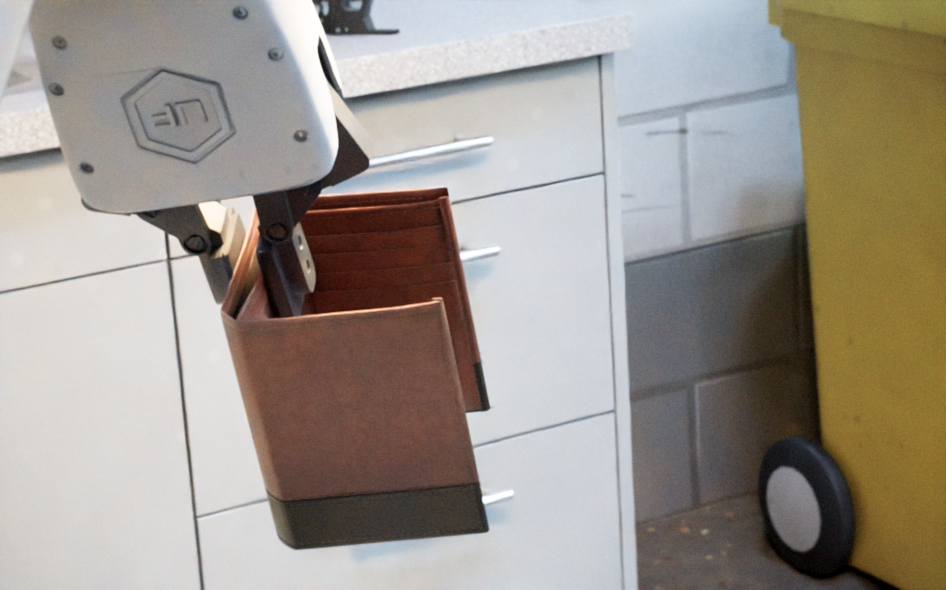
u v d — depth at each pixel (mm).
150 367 2393
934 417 3009
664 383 3466
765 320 3536
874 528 3187
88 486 2388
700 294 3462
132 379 2386
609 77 2596
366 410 860
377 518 887
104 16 799
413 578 2613
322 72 831
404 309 834
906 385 3045
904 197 2955
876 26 2902
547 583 2709
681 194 3406
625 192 3354
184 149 833
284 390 859
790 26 3060
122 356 2375
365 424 863
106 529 2409
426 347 843
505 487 2649
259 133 826
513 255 2584
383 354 845
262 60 807
